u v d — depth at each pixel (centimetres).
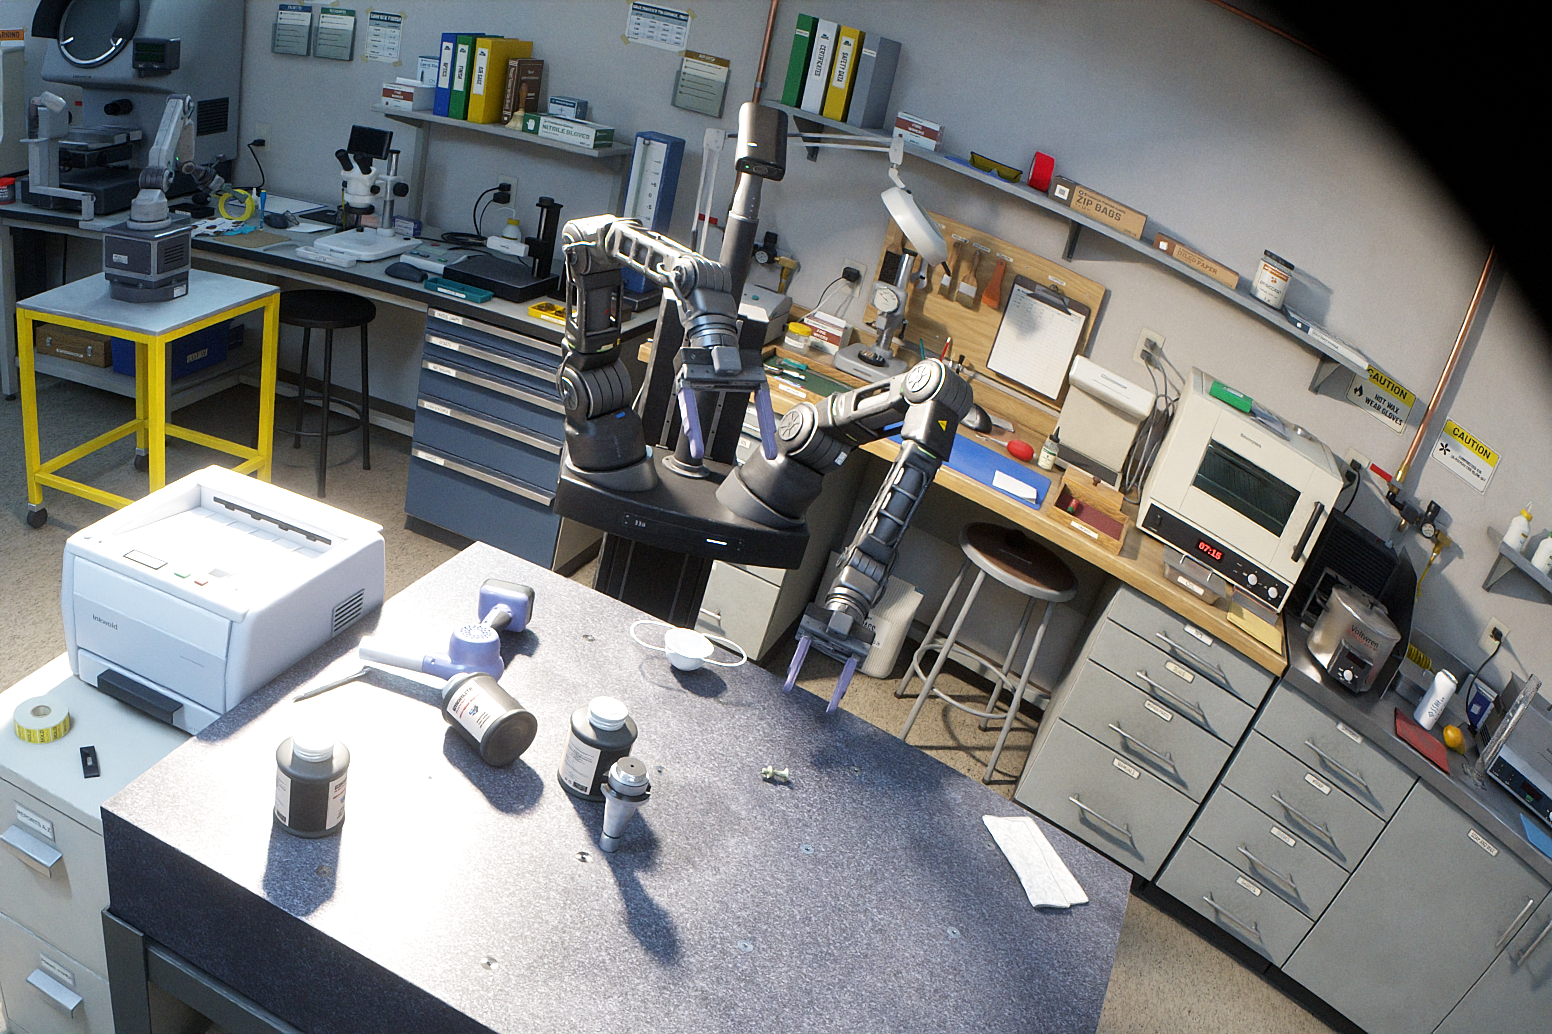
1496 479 190.4
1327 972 256.3
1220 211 202.1
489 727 156.0
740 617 314.9
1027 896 156.4
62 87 379.2
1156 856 275.8
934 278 268.7
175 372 393.6
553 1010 136.7
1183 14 167.4
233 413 421.4
